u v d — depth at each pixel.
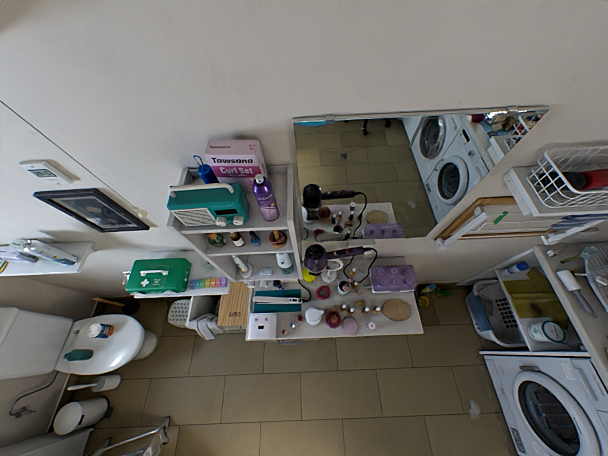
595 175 0.638
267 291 1.346
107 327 1.558
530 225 1.116
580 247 1.320
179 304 1.980
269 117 0.550
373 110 0.544
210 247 0.785
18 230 0.978
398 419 1.679
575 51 0.448
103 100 0.499
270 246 0.780
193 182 0.703
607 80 0.501
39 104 0.501
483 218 0.890
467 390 1.749
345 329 1.232
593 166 0.728
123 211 0.854
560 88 0.513
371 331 1.233
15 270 1.026
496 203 0.906
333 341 1.931
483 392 1.740
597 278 1.144
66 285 1.723
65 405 1.569
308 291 1.337
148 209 0.874
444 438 1.623
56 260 0.966
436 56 0.447
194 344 1.949
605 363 1.054
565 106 0.553
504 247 1.363
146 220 0.944
